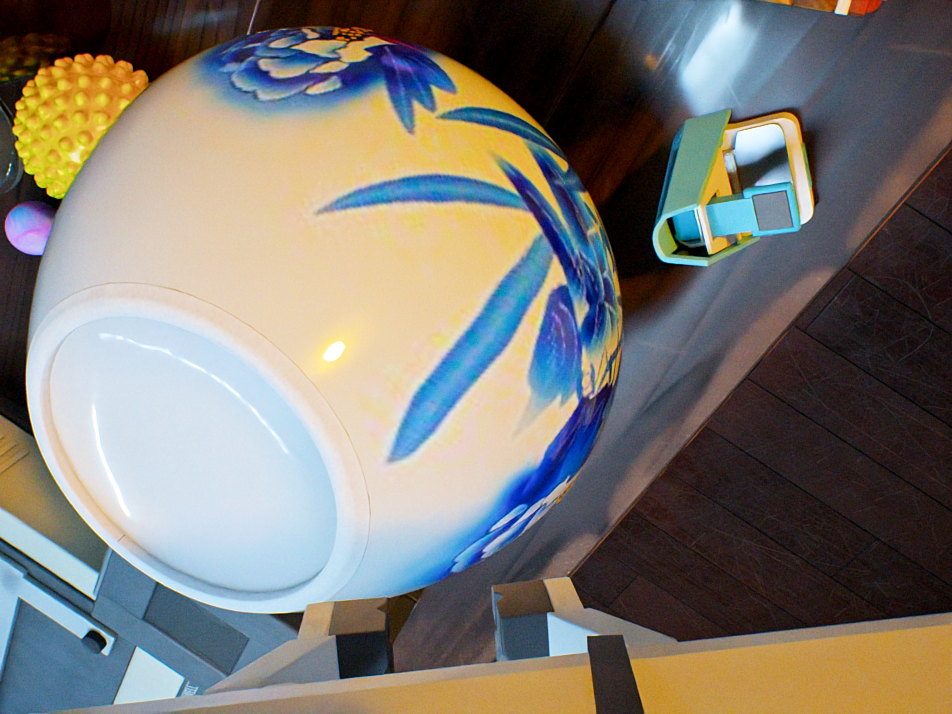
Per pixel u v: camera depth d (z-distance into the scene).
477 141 0.325
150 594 0.564
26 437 0.678
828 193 0.434
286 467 0.307
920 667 0.108
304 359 0.283
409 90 0.325
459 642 0.683
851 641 0.115
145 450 0.328
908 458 1.494
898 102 0.404
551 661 0.116
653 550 1.771
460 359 0.305
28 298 0.661
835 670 0.108
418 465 0.305
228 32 0.501
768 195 0.380
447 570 0.363
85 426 0.333
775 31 0.407
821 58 0.406
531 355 0.323
